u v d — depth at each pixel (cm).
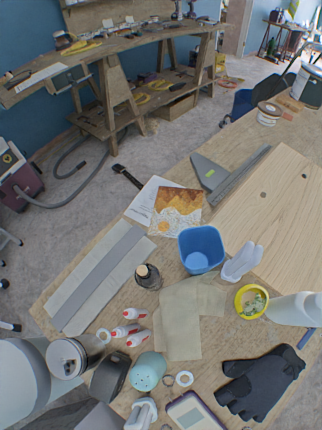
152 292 33.9
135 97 141.8
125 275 33.7
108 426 61.1
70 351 20.9
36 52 80.0
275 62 282.5
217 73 228.2
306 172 45.7
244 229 38.0
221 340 31.3
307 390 89.3
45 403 24.6
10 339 26.4
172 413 23.8
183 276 35.4
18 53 70.5
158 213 39.9
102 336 30.2
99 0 71.5
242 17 203.3
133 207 40.3
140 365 22.9
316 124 59.1
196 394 26.4
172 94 150.8
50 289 32.5
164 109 159.5
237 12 199.0
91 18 84.0
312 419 81.0
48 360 20.0
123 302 32.9
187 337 30.2
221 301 33.6
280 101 61.3
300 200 41.8
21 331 92.7
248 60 269.1
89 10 77.5
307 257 36.4
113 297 33.1
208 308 32.9
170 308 30.9
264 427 24.8
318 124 59.3
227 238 37.1
